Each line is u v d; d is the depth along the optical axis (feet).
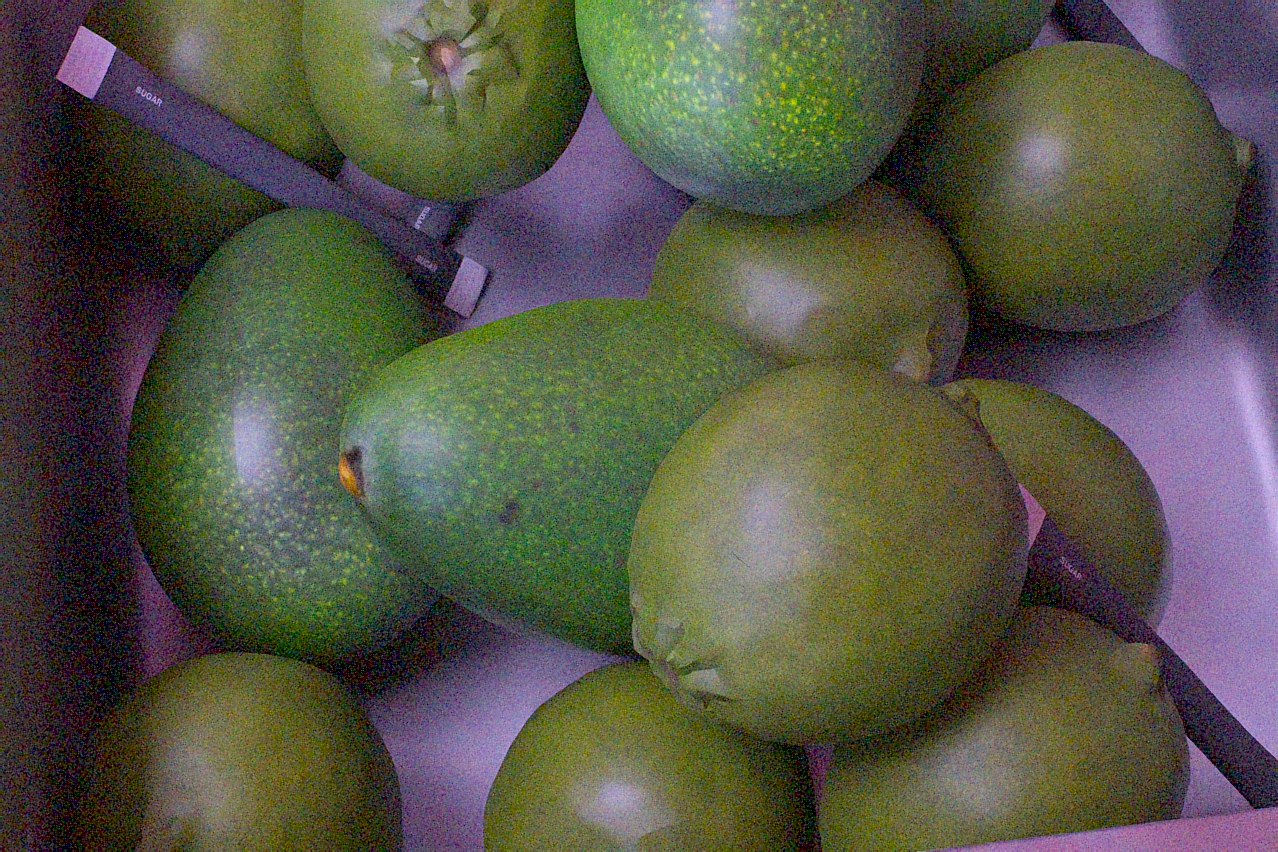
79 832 1.497
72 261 1.823
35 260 1.657
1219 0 1.880
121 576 1.762
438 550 1.477
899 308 1.666
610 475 1.474
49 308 1.693
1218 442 1.827
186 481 1.591
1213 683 1.745
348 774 1.505
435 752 1.716
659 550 1.377
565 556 1.482
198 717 1.481
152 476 1.612
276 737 1.484
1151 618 1.632
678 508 1.373
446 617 1.760
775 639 1.344
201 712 1.484
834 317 1.653
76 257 1.841
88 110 1.766
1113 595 1.576
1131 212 1.710
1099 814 1.431
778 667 1.352
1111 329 1.868
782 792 1.505
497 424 1.457
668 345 1.523
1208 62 1.922
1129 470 1.621
